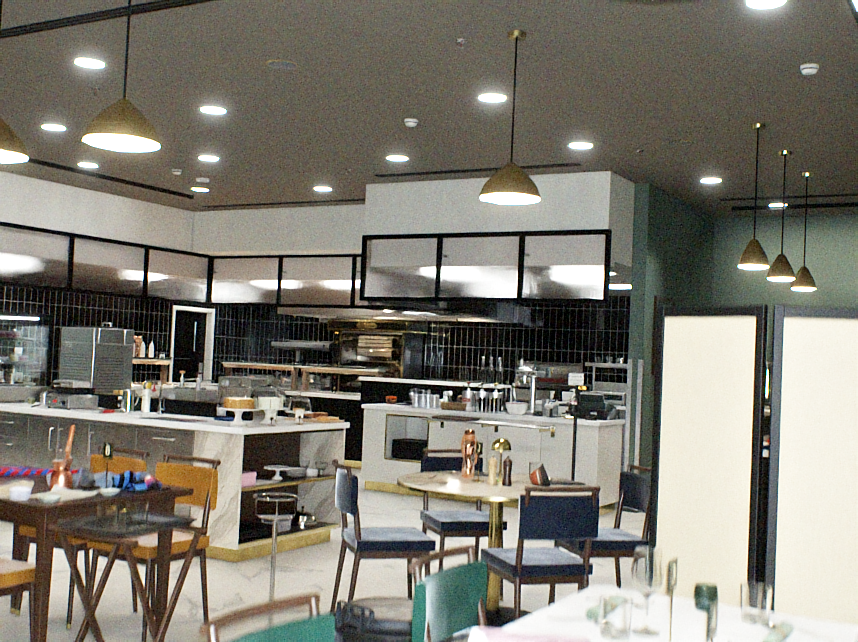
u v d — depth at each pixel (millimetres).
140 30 5993
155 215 13249
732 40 5686
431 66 6459
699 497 3186
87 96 7657
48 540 4218
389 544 5259
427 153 9207
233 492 6790
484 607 3140
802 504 2999
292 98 7435
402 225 10751
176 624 5245
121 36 6127
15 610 5306
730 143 8248
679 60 6097
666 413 3299
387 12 5483
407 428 11050
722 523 3119
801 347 3019
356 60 6403
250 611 2261
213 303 14093
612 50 5964
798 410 3013
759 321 3055
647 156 8901
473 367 15477
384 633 3678
